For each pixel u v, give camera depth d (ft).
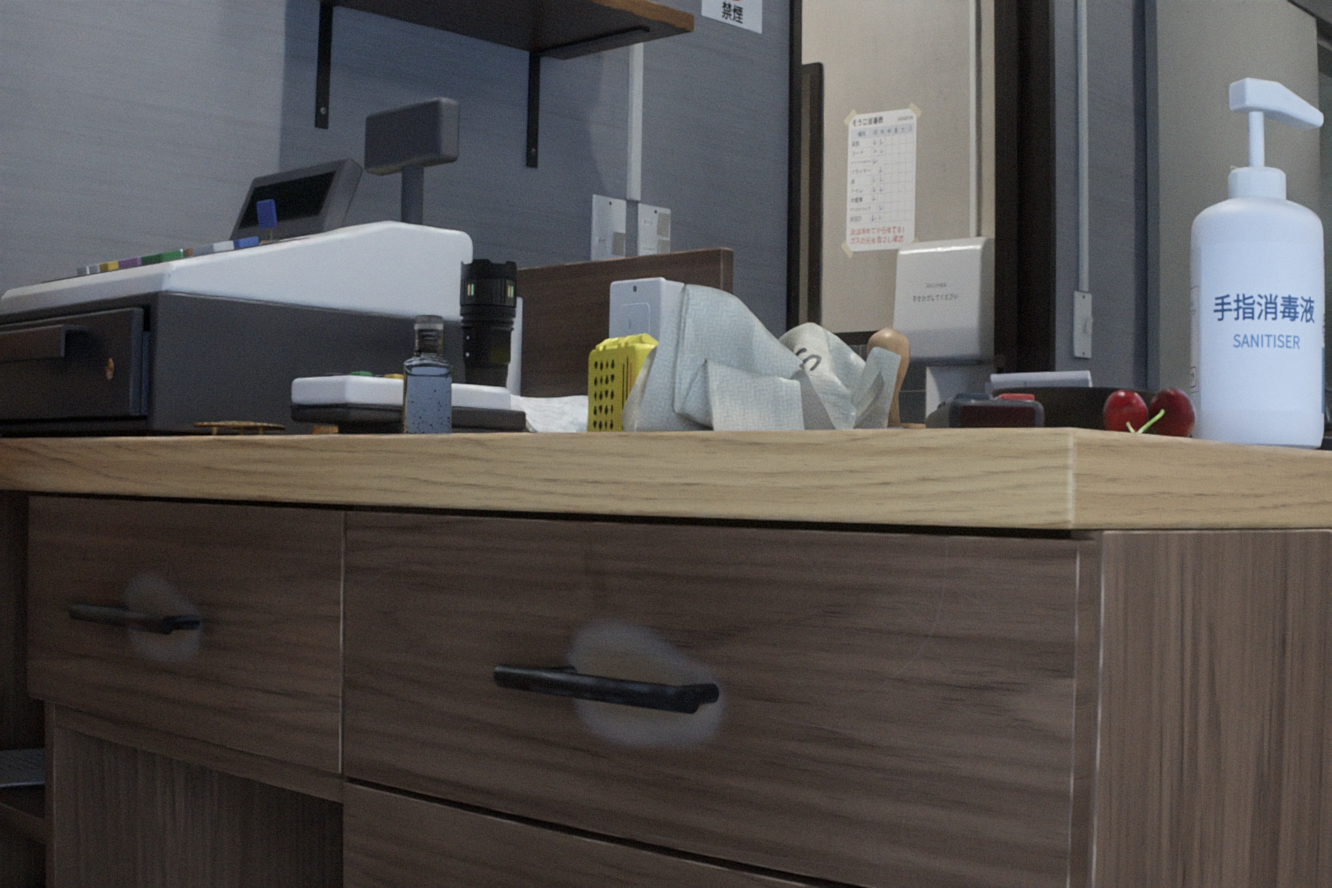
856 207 14.540
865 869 2.897
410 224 5.370
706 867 3.142
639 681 3.095
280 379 4.990
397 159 5.566
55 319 5.030
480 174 8.360
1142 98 13.005
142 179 7.054
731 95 9.641
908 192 14.175
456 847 3.622
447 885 3.640
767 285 9.849
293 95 7.590
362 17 7.854
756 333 3.713
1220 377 3.410
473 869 3.583
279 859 5.592
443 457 3.630
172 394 4.734
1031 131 12.067
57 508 4.889
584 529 3.383
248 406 4.912
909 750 2.844
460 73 8.268
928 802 2.814
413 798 3.730
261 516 4.149
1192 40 13.331
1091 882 2.672
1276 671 3.152
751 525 4.890
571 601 3.402
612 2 7.741
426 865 3.689
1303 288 3.371
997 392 3.793
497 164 8.436
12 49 6.617
